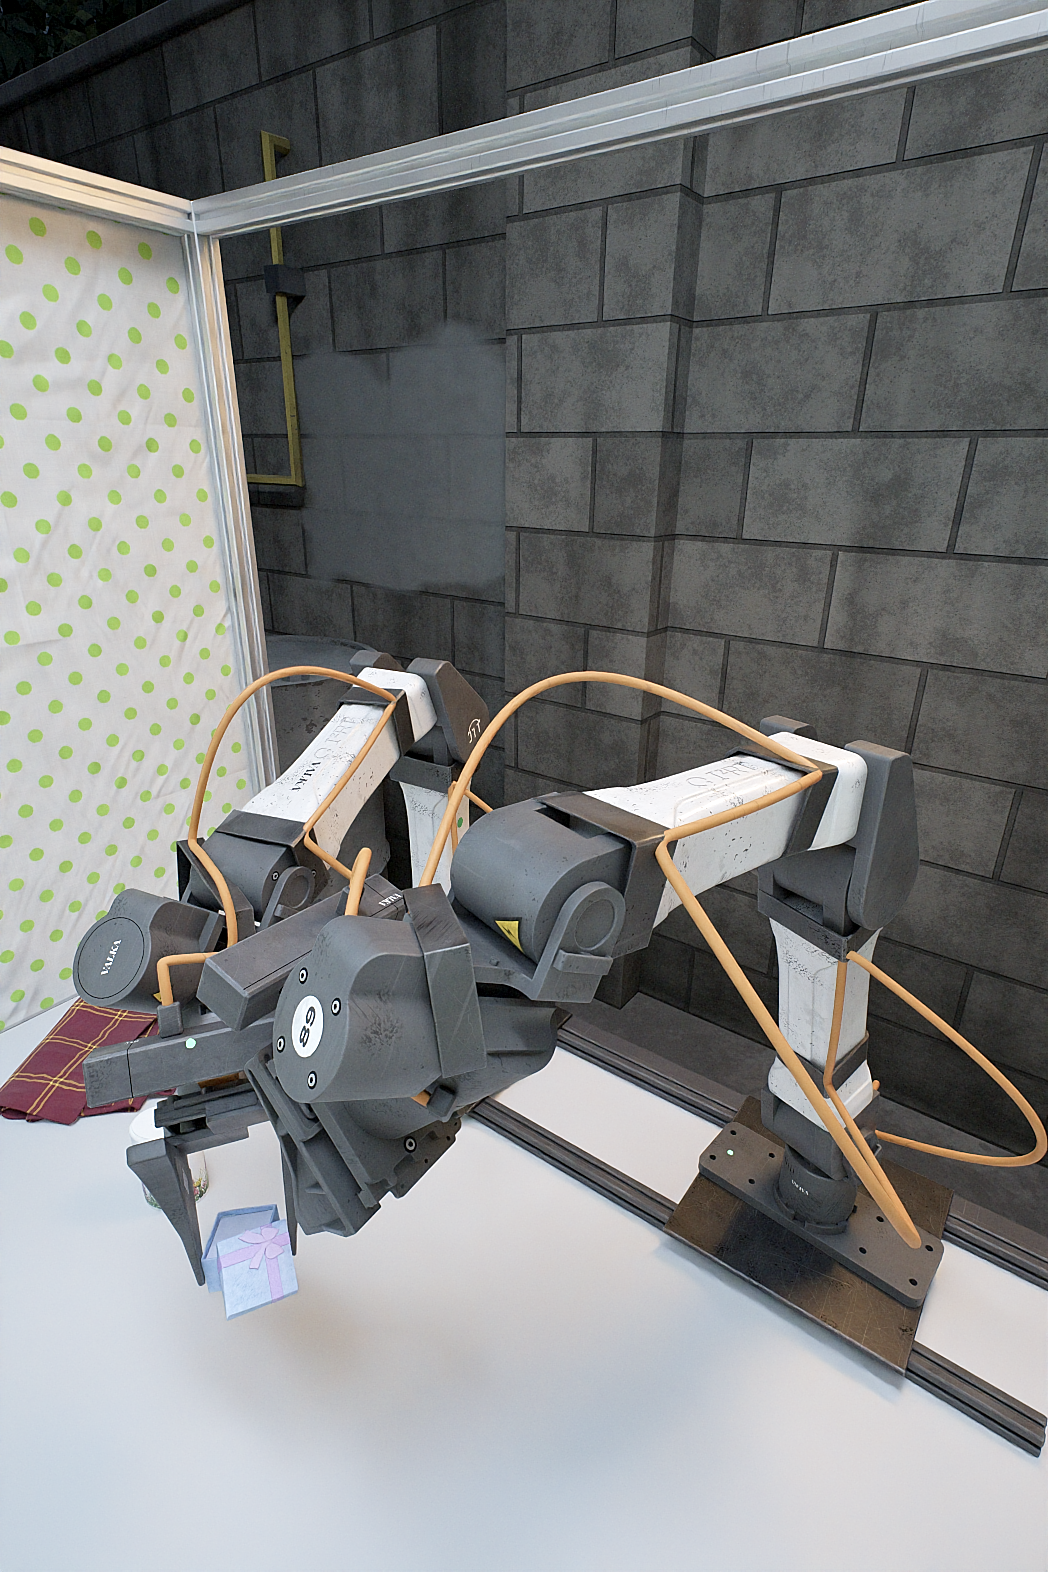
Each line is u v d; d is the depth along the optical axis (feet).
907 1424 1.920
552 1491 1.783
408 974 1.050
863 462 4.960
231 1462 1.827
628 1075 2.929
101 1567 1.660
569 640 6.249
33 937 3.152
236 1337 2.078
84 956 1.604
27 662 2.899
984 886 5.286
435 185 2.379
